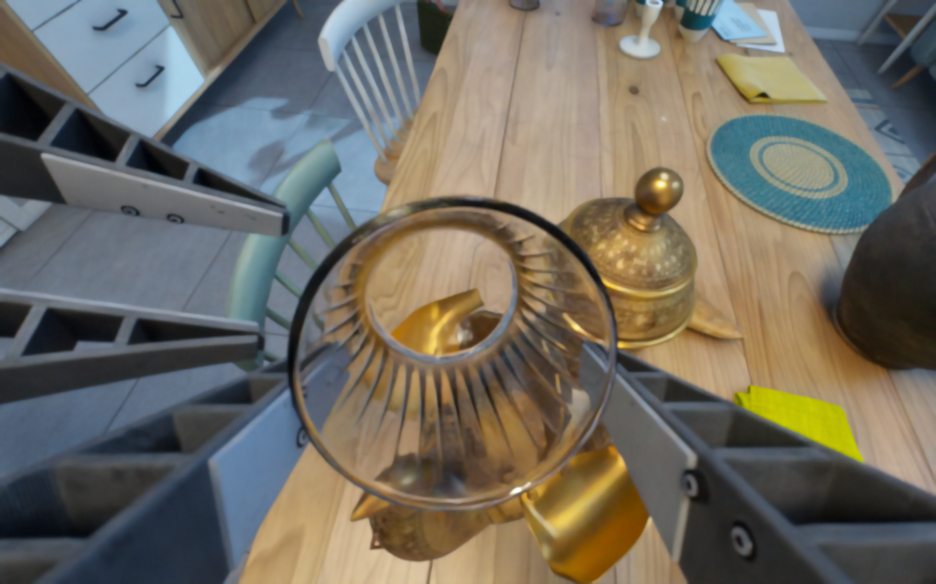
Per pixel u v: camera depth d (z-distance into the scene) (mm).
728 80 862
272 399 63
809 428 442
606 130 756
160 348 79
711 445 63
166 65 1580
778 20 1022
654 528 404
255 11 2049
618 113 786
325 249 1526
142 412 1180
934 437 460
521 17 995
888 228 427
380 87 2122
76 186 93
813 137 751
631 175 689
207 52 1809
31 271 1438
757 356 510
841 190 674
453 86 822
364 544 390
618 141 739
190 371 1252
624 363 87
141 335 83
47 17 1180
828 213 643
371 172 1765
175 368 88
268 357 524
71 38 1247
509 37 939
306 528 396
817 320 541
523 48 913
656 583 379
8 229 1497
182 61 1650
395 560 384
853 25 2469
